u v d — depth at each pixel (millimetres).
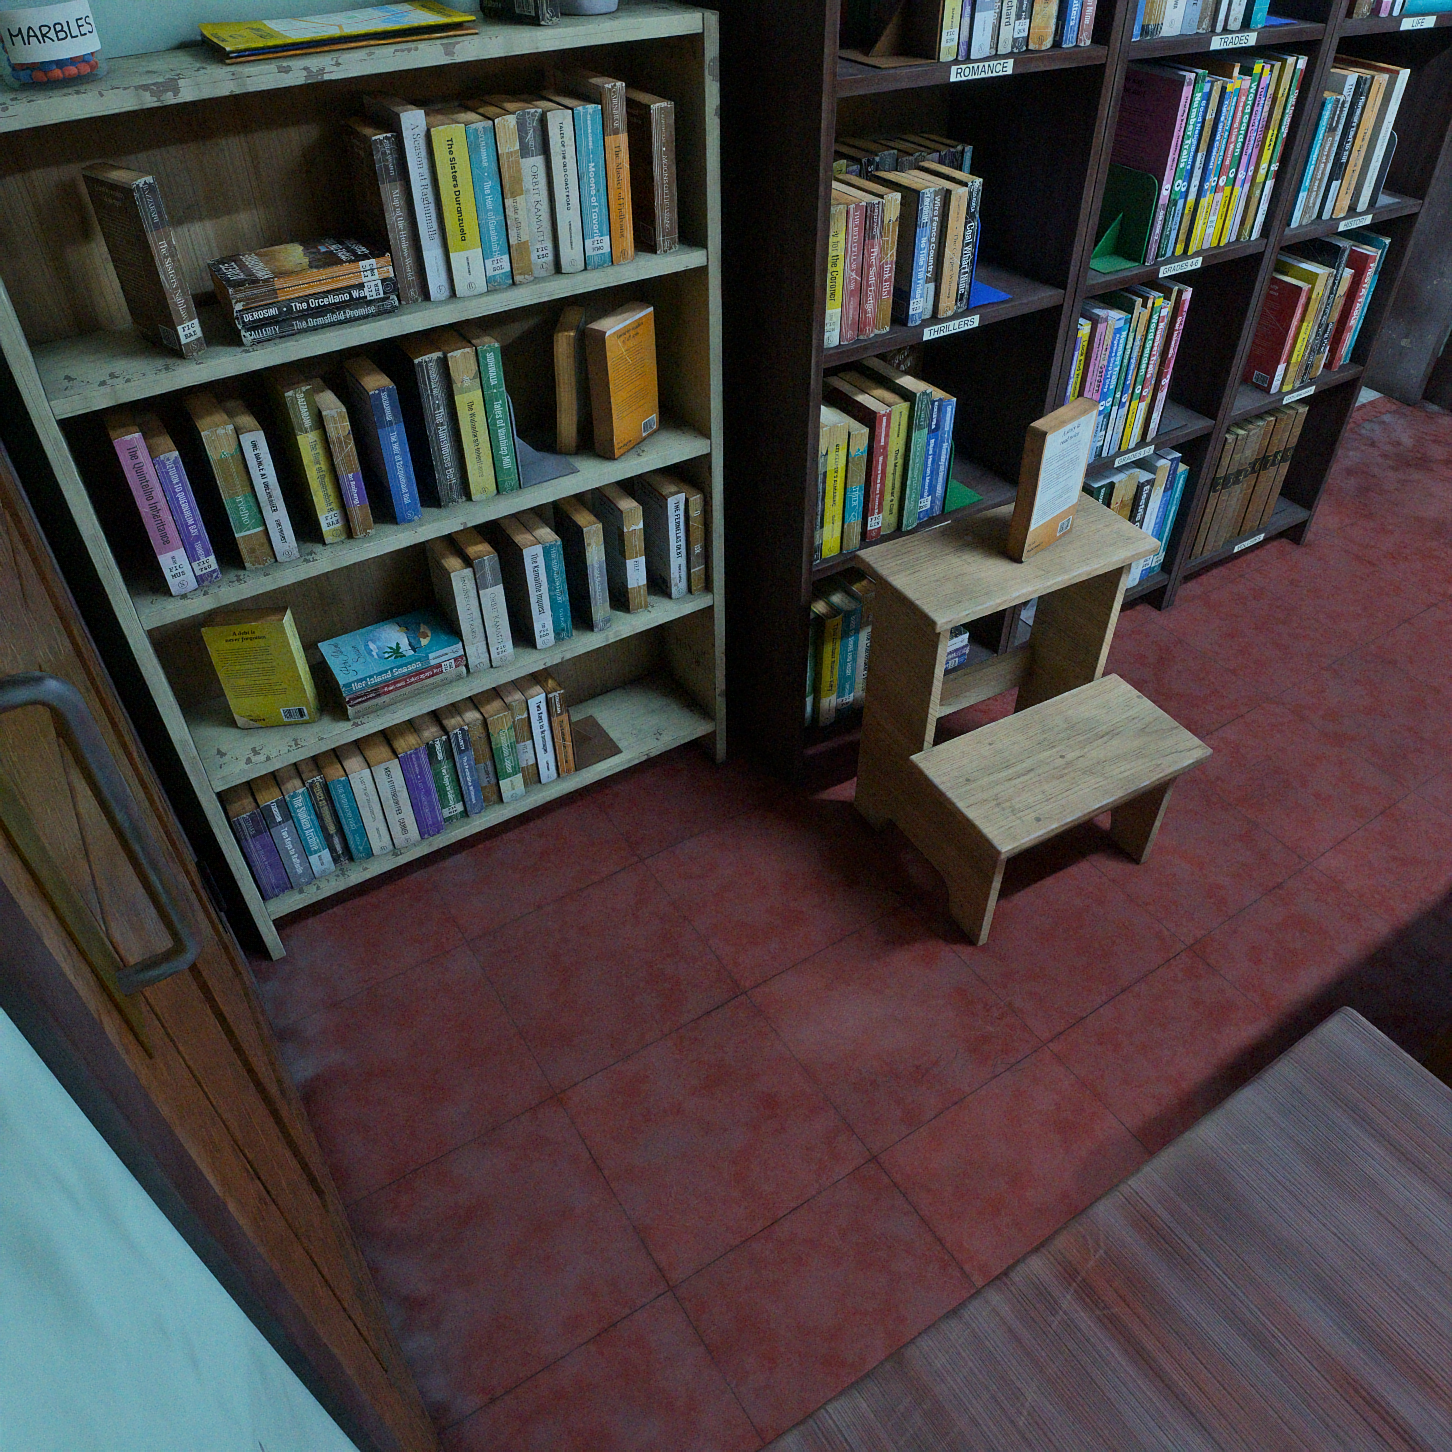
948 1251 1297
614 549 1617
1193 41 1440
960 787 1534
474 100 1205
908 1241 1306
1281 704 2052
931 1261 1288
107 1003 442
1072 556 1520
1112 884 1725
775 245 1366
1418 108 1914
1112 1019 1539
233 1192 550
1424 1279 335
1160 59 1629
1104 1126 1416
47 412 1046
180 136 1119
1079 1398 312
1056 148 1496
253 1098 890
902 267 1435
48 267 1118
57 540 1284
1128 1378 316
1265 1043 1506
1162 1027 1528
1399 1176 361
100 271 1148
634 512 1549
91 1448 239
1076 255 1548
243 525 1247
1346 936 1643
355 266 1145
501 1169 1376
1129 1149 1392
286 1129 1053
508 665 1565
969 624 2059
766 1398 1176
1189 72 1502
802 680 1747
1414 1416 305
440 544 1490
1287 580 2365
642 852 1779
